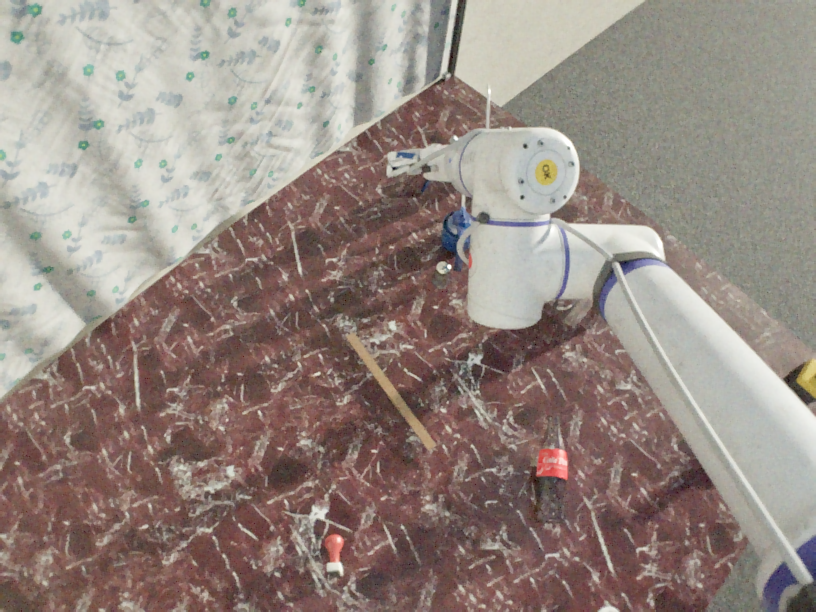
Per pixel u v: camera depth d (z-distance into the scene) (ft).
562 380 3.721
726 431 1.315
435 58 4.671
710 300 4.060
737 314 4.018
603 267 2.080
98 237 3.254
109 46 2.447
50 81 2.338
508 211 2.102
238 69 3.176
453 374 3.705
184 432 3.439
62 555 3.054
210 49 2.937
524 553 3.217
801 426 1.203
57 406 3.458
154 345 3.688
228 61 3.081
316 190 4.323
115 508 3.203
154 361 3.638
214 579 3.065
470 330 3.854
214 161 3.617
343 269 4.020
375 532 3.237
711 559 3.225
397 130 4.643
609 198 4.438
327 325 3.819
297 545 3.180
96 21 2.305
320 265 4.025
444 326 3.858
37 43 2.161
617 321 1.932
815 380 3.612
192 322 3.778
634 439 3.558
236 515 3.235
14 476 3.237
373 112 4.596
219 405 3.531
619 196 4.454
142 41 2.587
